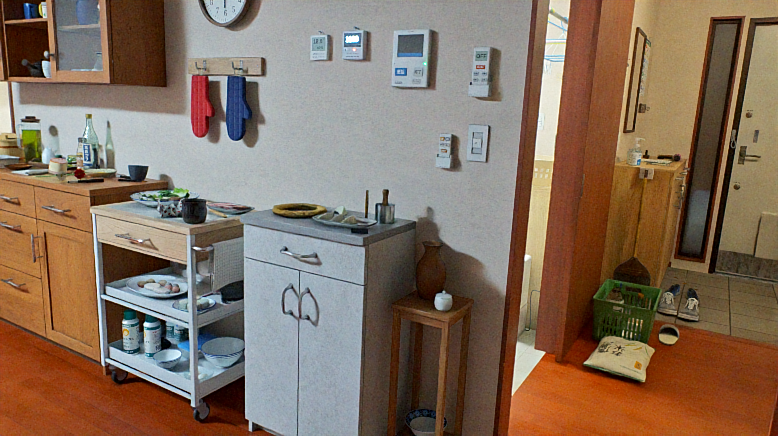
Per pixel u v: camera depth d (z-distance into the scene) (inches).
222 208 87.96
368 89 79.10
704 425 91.13
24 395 91.05
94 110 113.90
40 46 113.62
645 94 179.79
